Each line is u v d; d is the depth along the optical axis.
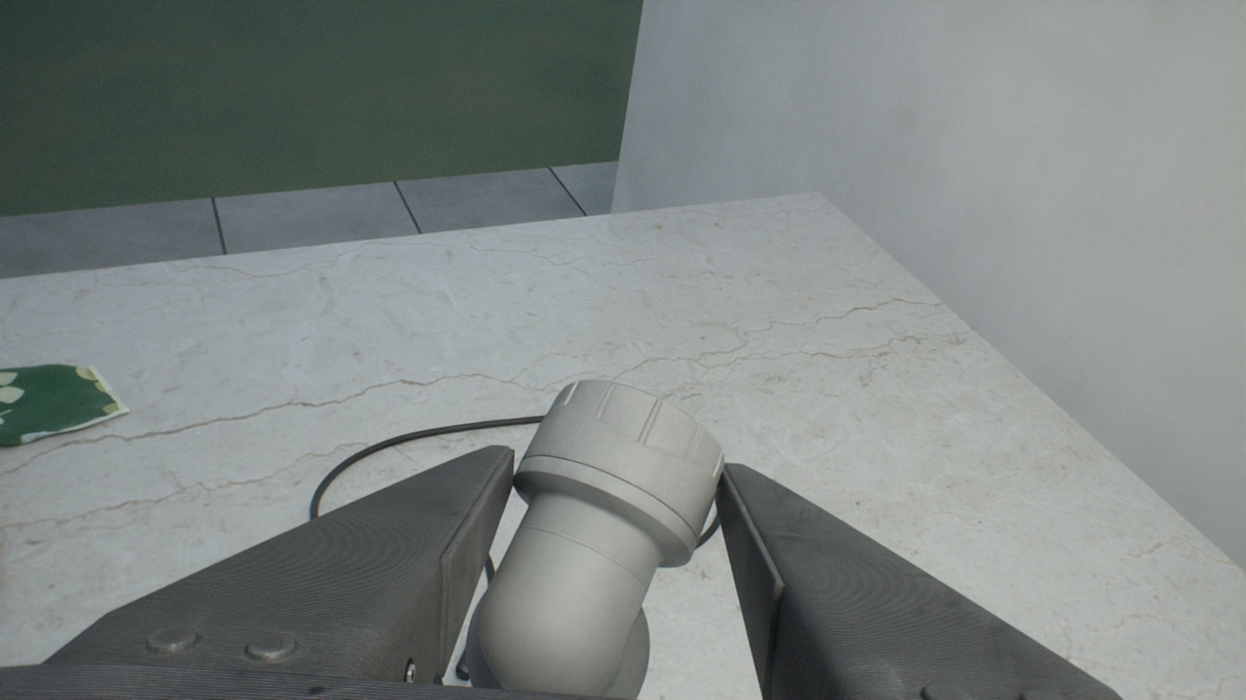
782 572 0.118
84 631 0.085
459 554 0.121
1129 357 0.843
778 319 0.778
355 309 0.705
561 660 0.148
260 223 2.099
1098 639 0.555
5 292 0.661
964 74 0.960
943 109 0.995
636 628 0.182
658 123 1.591
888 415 0.697
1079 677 0.090
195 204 2.120
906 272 0.872
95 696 0.063
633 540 0.158
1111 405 0.870
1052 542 0.615
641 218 0.881
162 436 0.575
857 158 1.136
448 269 0.766
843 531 0.138
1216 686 0.540
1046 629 0.555
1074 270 0.880
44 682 0.065
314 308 0.699
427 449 0.599
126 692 0.064
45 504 0.522
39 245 1.913
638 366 0.700
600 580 0.153
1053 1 0.850
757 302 0.794
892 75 1.056
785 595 0.113
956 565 0.586
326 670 0.081
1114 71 0.807
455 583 0.120
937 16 0.979
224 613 0.090
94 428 0.572
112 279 0.691
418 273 0.755
